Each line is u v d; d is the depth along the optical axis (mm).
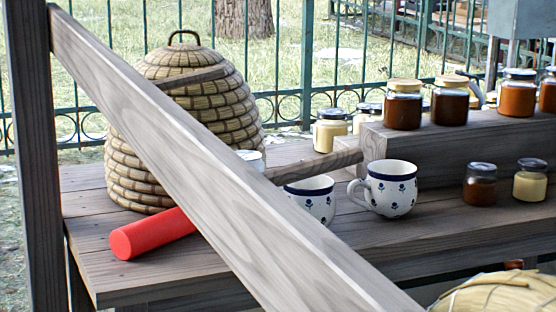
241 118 1541
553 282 373
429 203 1629
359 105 1977
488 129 1722
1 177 3988
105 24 8289
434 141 1677
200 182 657
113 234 1355
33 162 1430
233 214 590
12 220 3492
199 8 9545
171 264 1347
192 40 7434
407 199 1514
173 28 8238
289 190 1431
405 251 1459
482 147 1730
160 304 1345
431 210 1593
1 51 6908
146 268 1331
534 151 1790
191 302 1367
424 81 5089
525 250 1630
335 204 1465
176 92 1489
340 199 1642
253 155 1398
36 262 1489
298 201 1424
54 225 1481
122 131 916
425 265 1541
